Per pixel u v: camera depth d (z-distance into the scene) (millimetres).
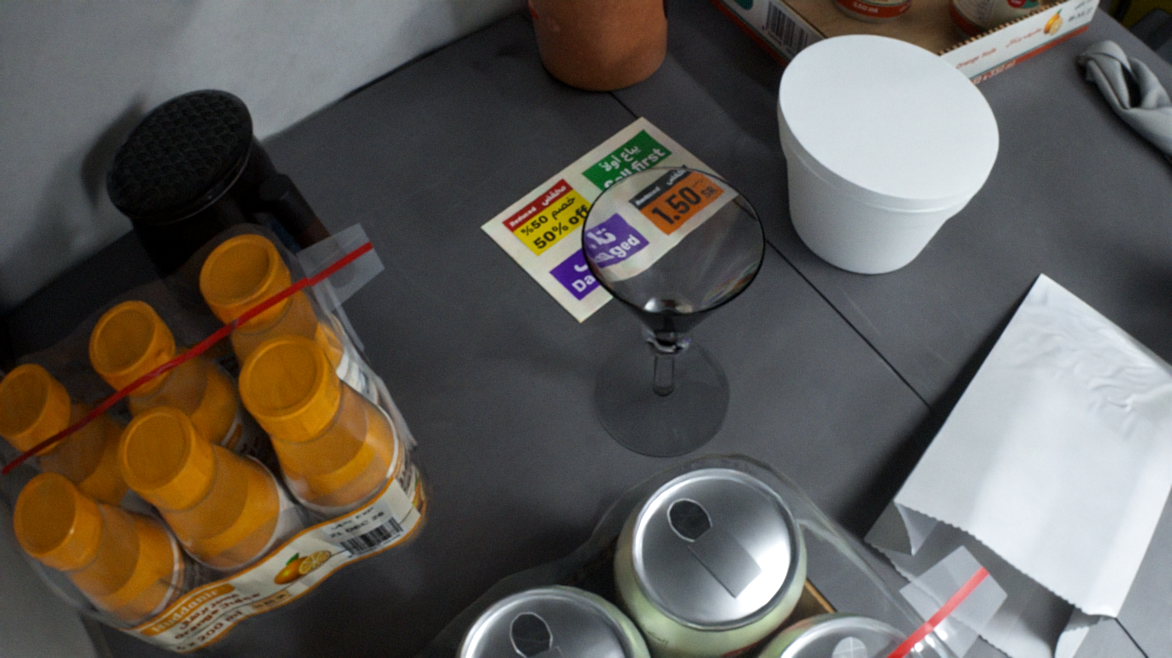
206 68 462
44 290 468
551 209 482
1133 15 1220
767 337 437
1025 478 352
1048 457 360
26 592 389
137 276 470
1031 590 358
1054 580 317
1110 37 572
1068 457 360
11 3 339
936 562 370
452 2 552
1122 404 382
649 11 488
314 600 369
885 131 393
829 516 386
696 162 498
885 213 385
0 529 400
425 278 462
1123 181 491
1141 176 494
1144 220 474
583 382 427
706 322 443
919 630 241
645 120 516
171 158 381
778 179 491
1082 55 542
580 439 411
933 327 437
